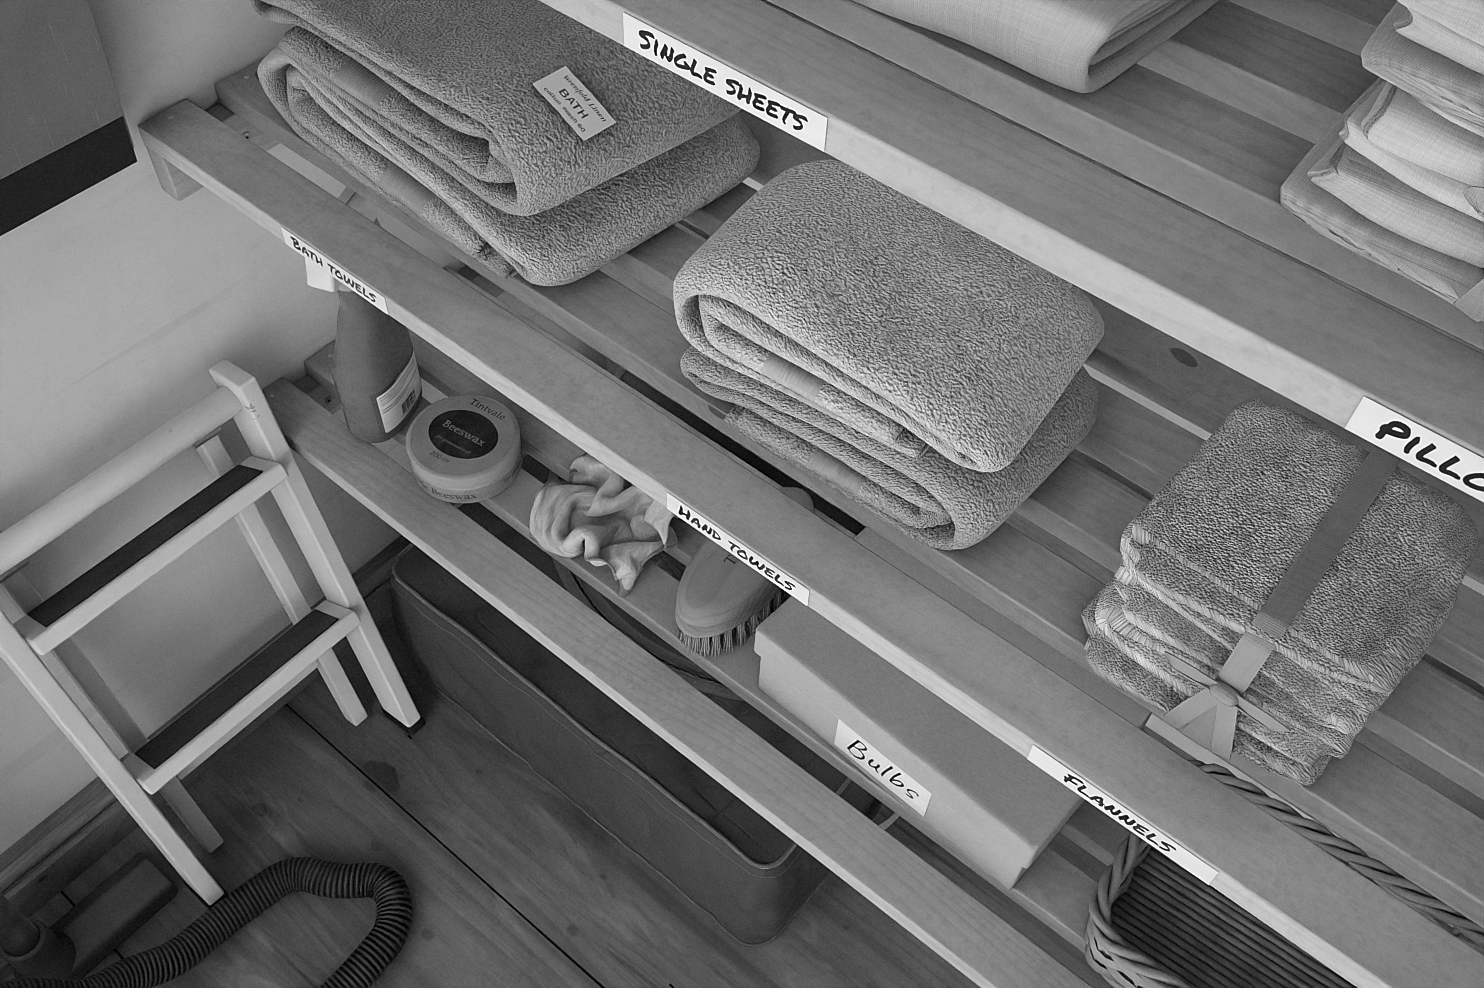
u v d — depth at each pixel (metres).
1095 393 0.783
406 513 1.123
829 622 0.971
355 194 1.033
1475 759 0.678
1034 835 0.875
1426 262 0.443
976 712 0.693
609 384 0.817
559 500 1.113
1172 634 0.651
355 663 1.513
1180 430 0.810
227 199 0.930
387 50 0.806
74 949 1.270
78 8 0.817
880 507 0.746
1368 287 0.472
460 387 1.214
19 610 1.094
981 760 0.907
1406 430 0.418
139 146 0.973
